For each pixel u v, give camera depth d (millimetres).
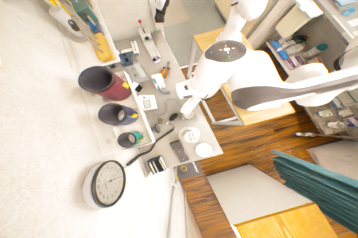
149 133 477
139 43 944
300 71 510
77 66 547
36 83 339
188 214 1304
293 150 1569
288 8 1096
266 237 778
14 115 262
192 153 782
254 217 825
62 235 250
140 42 945
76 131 396
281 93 204
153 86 876
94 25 542
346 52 213
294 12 1035
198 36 961
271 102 218
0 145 223
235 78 256
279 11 1124
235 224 815
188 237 929
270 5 1212
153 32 954
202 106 1735
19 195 218
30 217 219
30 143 267
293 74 539
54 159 298
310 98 478
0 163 214
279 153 1286
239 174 1396
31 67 346
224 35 811
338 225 1406
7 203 202
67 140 353
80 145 387
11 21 349
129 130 525
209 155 774
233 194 1103
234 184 1242
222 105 1722
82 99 492
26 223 212
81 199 317
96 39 517
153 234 548
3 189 204
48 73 392
